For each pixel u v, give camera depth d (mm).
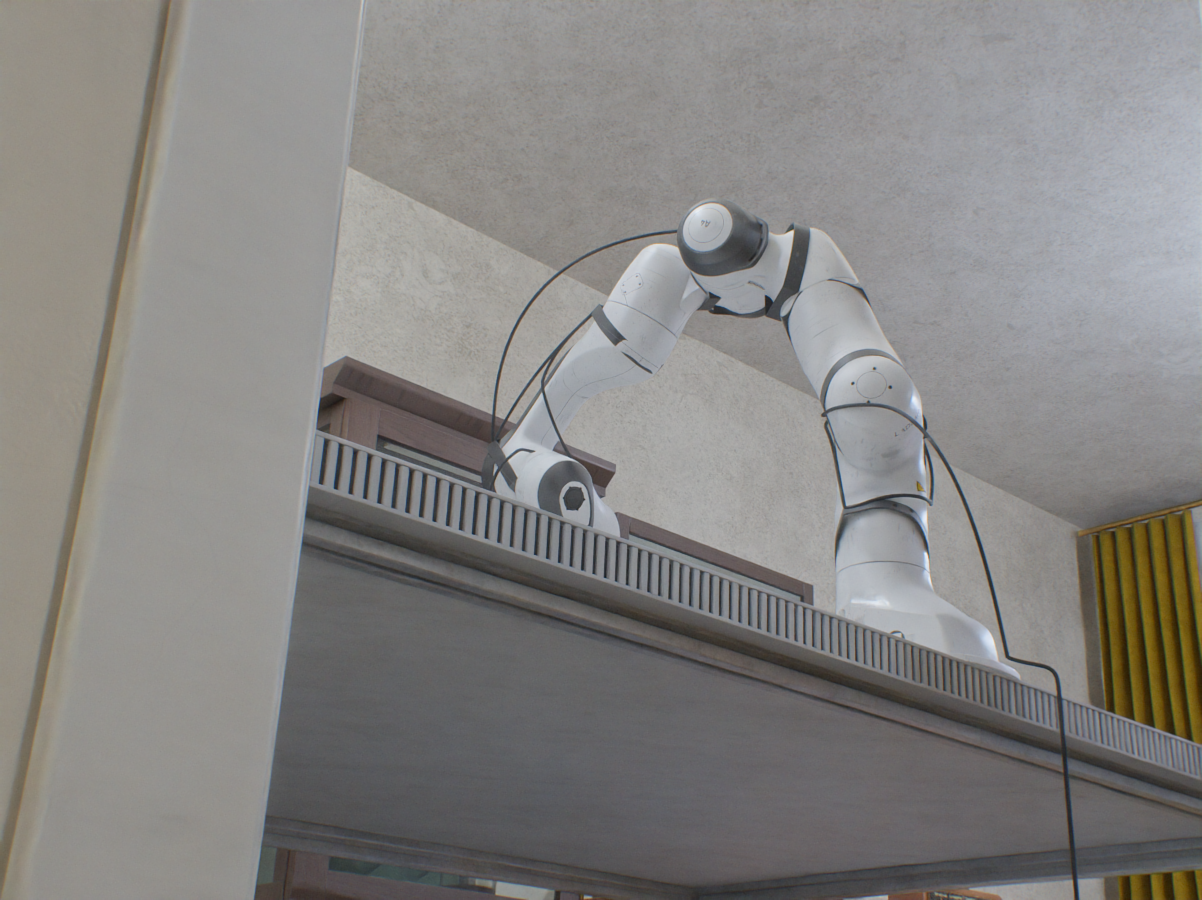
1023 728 1672
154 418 403
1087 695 5401
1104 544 5438
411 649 1546
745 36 3188
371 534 1184
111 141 430
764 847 2559
